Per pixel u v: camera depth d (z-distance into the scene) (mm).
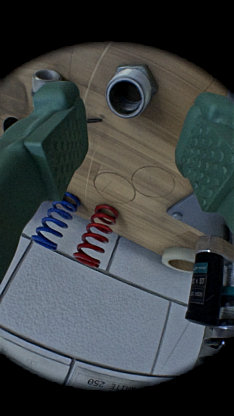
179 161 68
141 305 373
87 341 310
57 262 357
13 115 187
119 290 373
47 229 267
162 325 367
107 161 204
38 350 277
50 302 321
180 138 63
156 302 386
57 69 123
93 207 328
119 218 328
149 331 353
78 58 110
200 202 50
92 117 157
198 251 172
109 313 346
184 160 63
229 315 141
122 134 163
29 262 340
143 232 343
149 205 252
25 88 148
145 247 415
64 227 296
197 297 143
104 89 128
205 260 159
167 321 375
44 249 360
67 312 323
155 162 178
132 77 92
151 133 150
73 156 58
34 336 286
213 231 233
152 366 326
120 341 328
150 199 238
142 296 382
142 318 361
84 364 289
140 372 313
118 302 361
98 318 335
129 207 278
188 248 327
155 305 382
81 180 261
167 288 409
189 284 432
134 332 343
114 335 330
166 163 173
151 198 235
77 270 363
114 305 356
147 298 384
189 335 373
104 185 250
